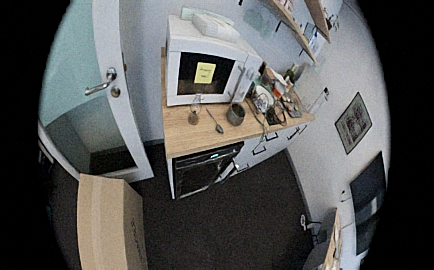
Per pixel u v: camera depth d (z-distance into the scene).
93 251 0.231
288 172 1.883
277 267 0.910
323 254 0.467
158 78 0.761
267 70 0.892
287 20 0.511
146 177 1.052
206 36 0.345
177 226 0.985
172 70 0.355
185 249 0.897
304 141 1.685
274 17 0.659
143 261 0.599
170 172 0.564
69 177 0.501
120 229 0.425
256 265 0.972
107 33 0.183
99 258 0.238
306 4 0.504
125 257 0.358
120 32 0.224
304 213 1.554
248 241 1.114
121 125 0.484
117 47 0.244
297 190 1.758
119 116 0.442
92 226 0.311
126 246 0.410
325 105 1.203
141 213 0.857
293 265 1.007
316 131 1.430
